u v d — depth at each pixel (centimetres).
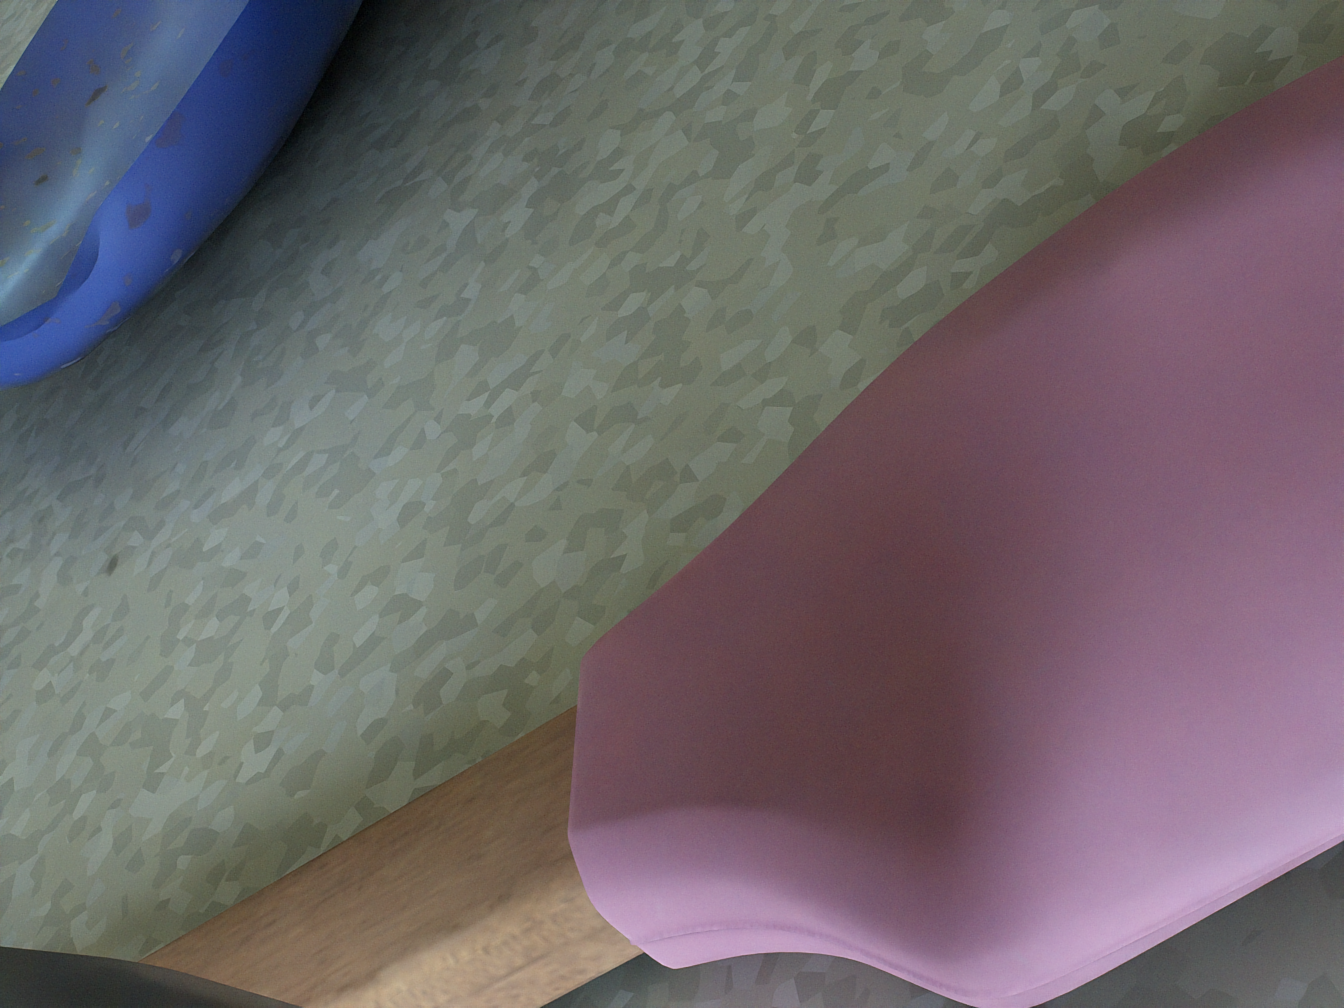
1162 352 18.0
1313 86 19.5
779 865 17.6
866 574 18.6
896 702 17.6
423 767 23.5
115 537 30.5
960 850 16.5
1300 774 15.6
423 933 19.9
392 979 19.9
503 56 31.8
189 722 26.7
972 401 19.0
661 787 18.6
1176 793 15.9
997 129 23.9
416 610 25.2
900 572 18.4
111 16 40.0
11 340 31.2
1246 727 15.8
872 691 17.8
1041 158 23.2
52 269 35.3
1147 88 22.8
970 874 16.5
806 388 23.3
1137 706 16.3
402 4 35.0
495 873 19.7
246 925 21.5
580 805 19.1
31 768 28.3
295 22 30.9
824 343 23.6
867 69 26.1
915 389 19.6
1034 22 24.6
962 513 18.3
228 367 31.4
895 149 24.8
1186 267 18.4
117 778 27.0
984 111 24.2
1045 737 16.6
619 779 19.0
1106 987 16.9
